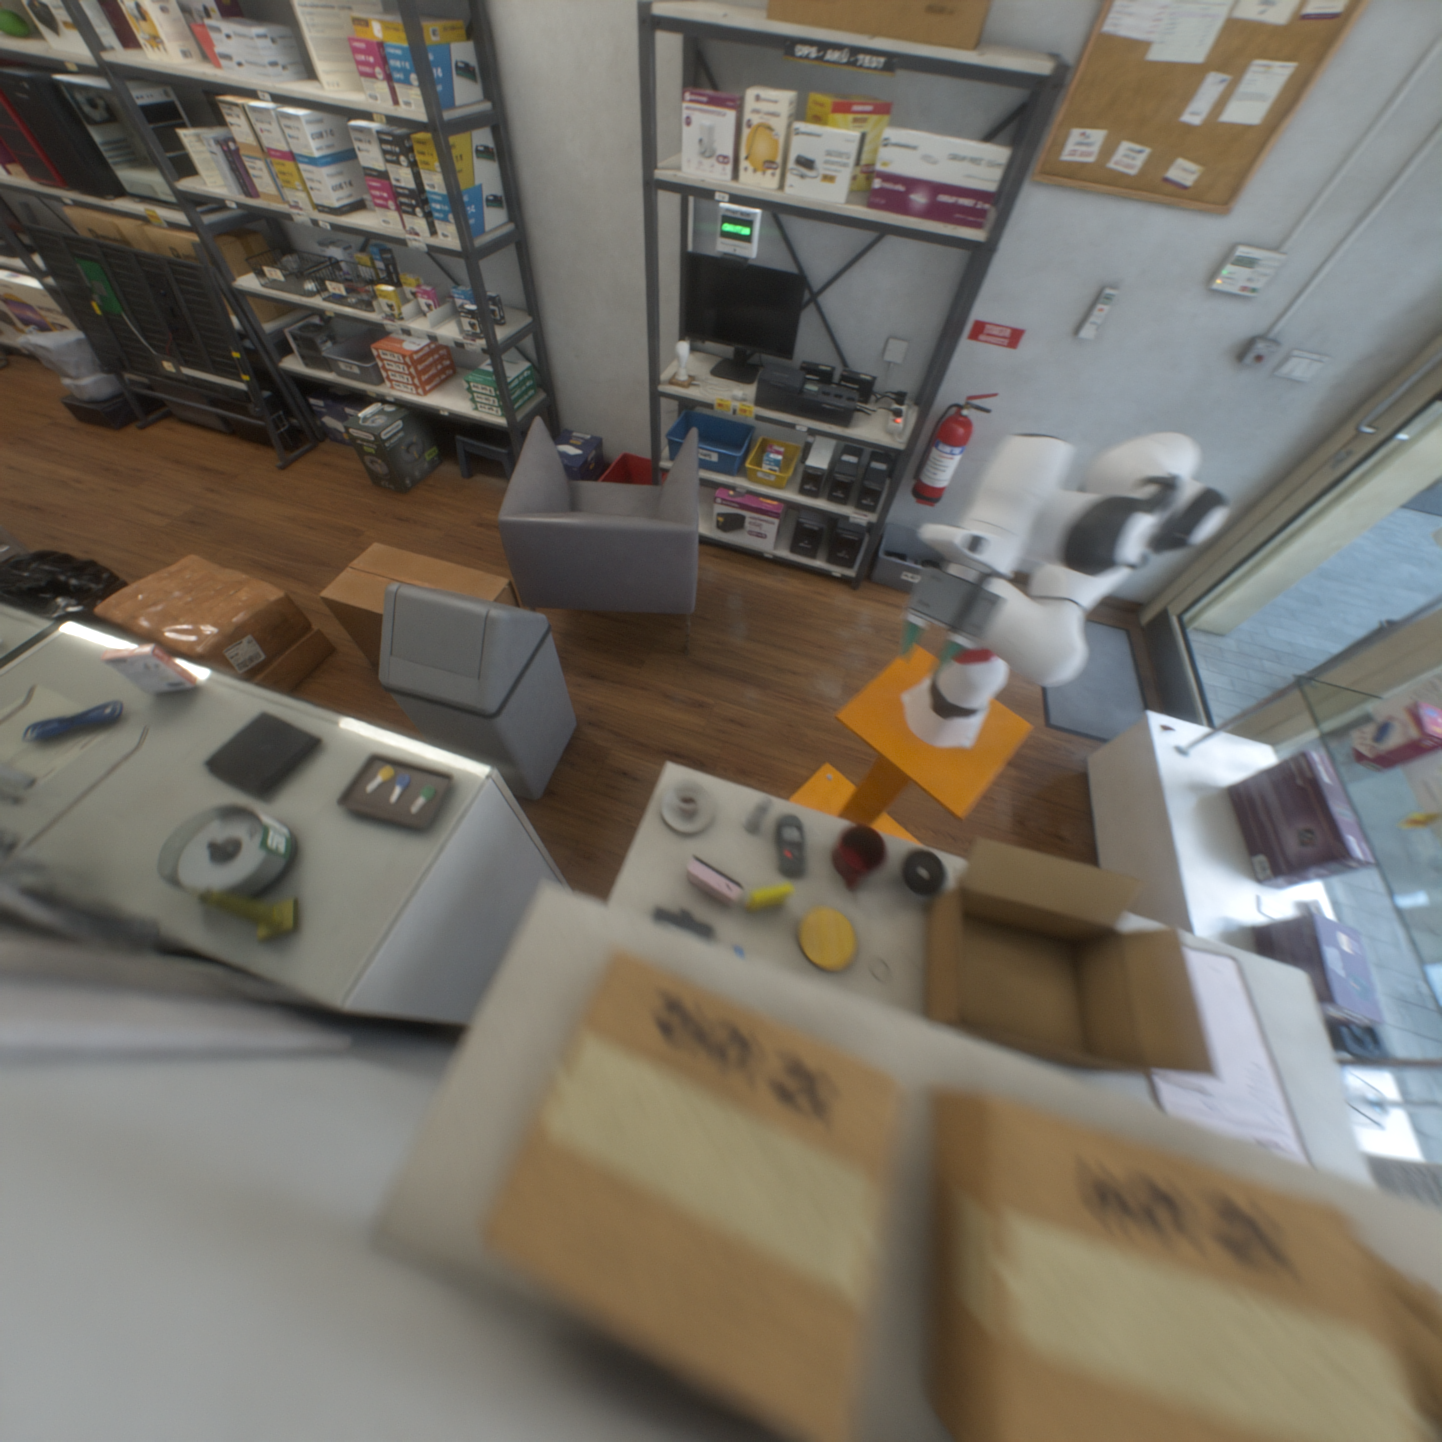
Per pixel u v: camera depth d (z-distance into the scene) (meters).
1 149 2.404
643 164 1.673
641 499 2.256
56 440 2.939
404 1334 0.266
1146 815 1.769
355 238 2.553
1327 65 1.401
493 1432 0.229
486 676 1.396
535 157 2.090
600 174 2.069
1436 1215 0.384
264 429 2.961
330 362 2.679
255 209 2.172
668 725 2.187
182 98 2.312
